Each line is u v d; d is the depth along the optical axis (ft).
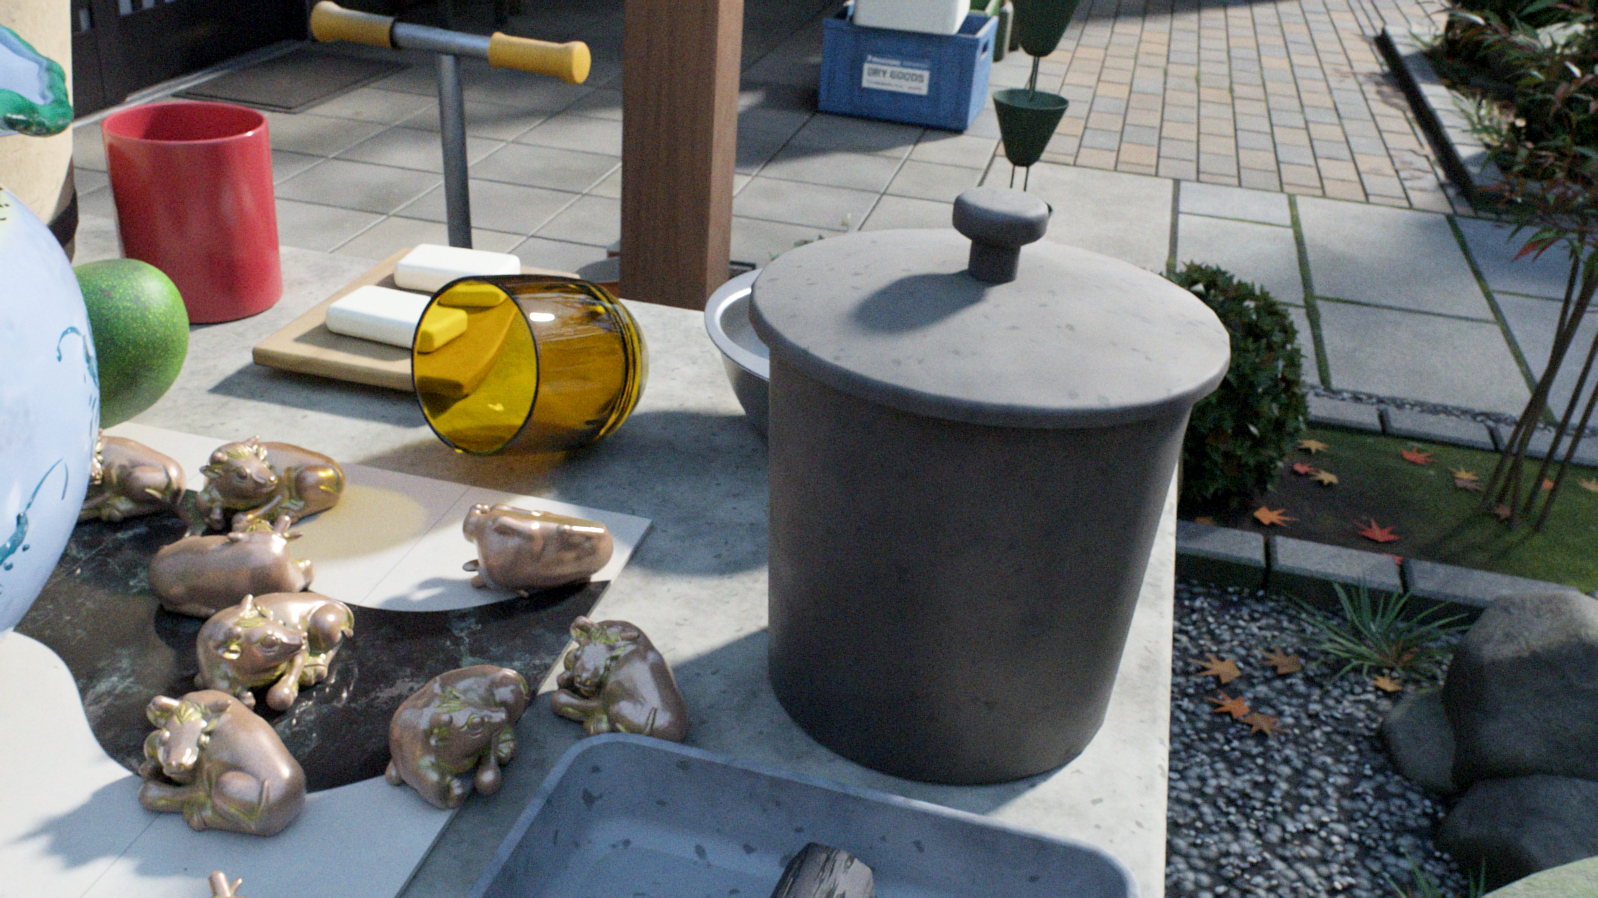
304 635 1.643
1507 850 4.705
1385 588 6.226
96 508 1.964
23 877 1.398
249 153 2.523
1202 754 5.348
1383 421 7.750
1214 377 1.463
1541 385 6.629
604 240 9.757
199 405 2.317
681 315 2.776
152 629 1.762
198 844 1.452
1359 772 5.335
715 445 2.314
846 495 1.494
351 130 11.617
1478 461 7.423
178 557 1.772
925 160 11.948
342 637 1.723
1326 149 13.120
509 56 4.590
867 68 12.690
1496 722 5.039
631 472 2.217
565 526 1.849
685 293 5.637
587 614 1.851
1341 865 4.897
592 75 13.719
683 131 5.362
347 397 2.377
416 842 1.475
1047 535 1.462
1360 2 20.308
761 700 1.741
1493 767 5.004
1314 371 8.600
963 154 12.182
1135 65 15.743
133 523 1.970
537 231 9.870
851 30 12.601
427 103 12.479
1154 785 1.653
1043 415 1.363
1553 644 5.020
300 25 14.074
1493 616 5.505
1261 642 6.054
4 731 1.581
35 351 1.351
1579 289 10.200
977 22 13.228
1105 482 1.453
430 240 9.543
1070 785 1.641
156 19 12.237
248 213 2.557
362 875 1.430
